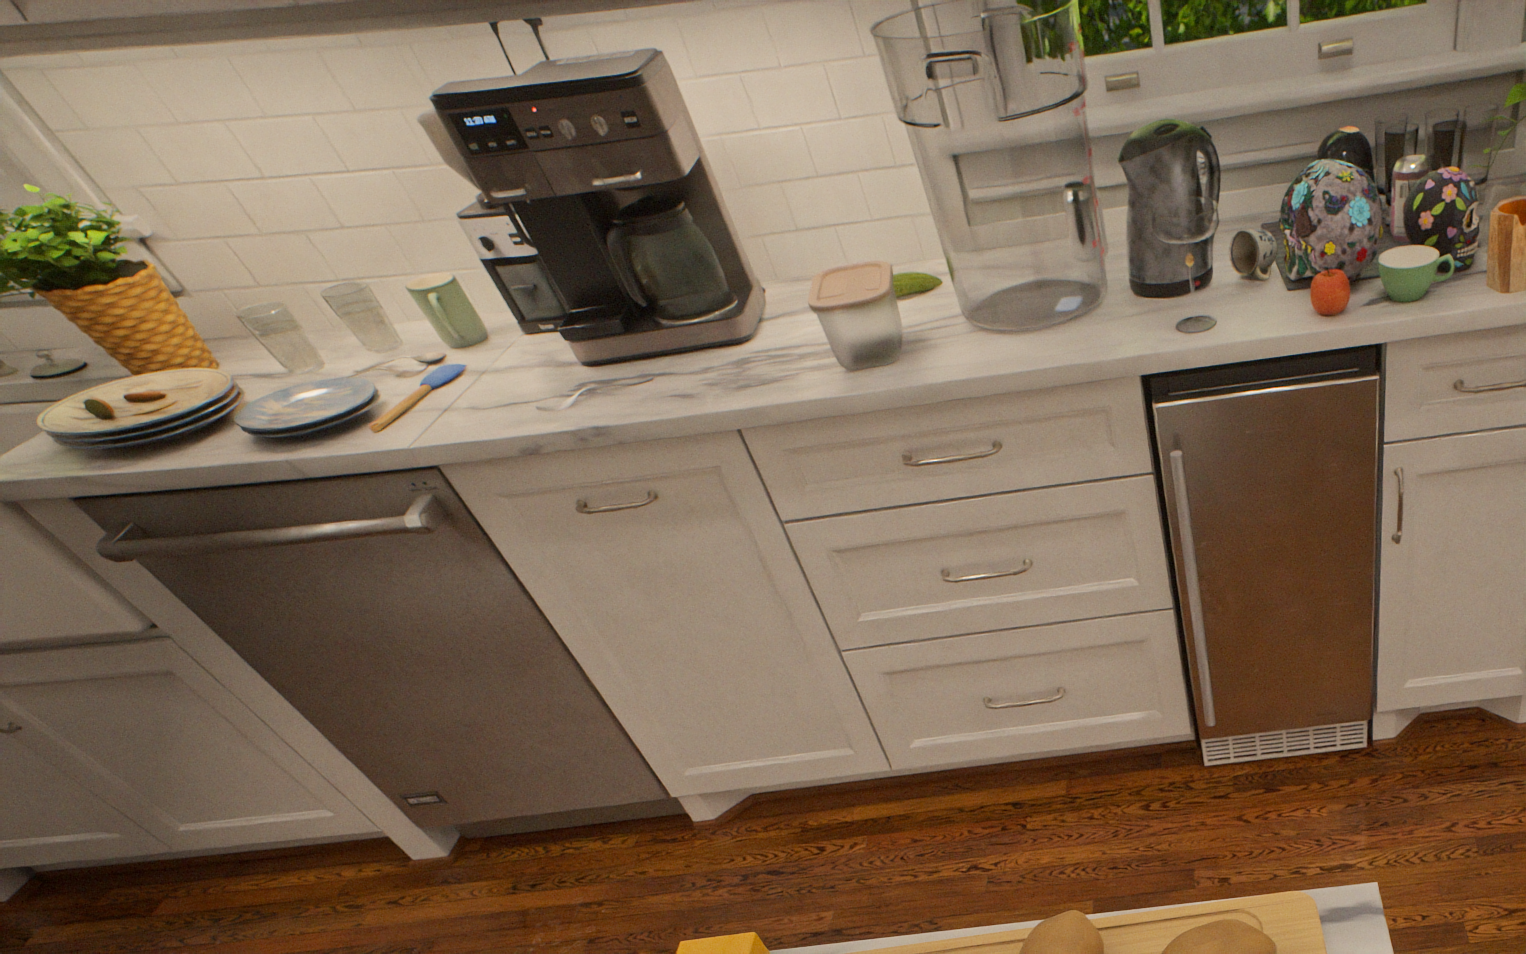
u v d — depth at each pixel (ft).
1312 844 7.074
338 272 6.614
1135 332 5.505
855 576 6.301
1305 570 6.292
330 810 7.460
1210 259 5.810
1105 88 6.178
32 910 7.994
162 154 6.179
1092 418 5.656
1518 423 5.794
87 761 7.047
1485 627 6.871
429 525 5.651
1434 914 6.560
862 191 6.392
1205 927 2.418
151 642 6.382
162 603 6.182
